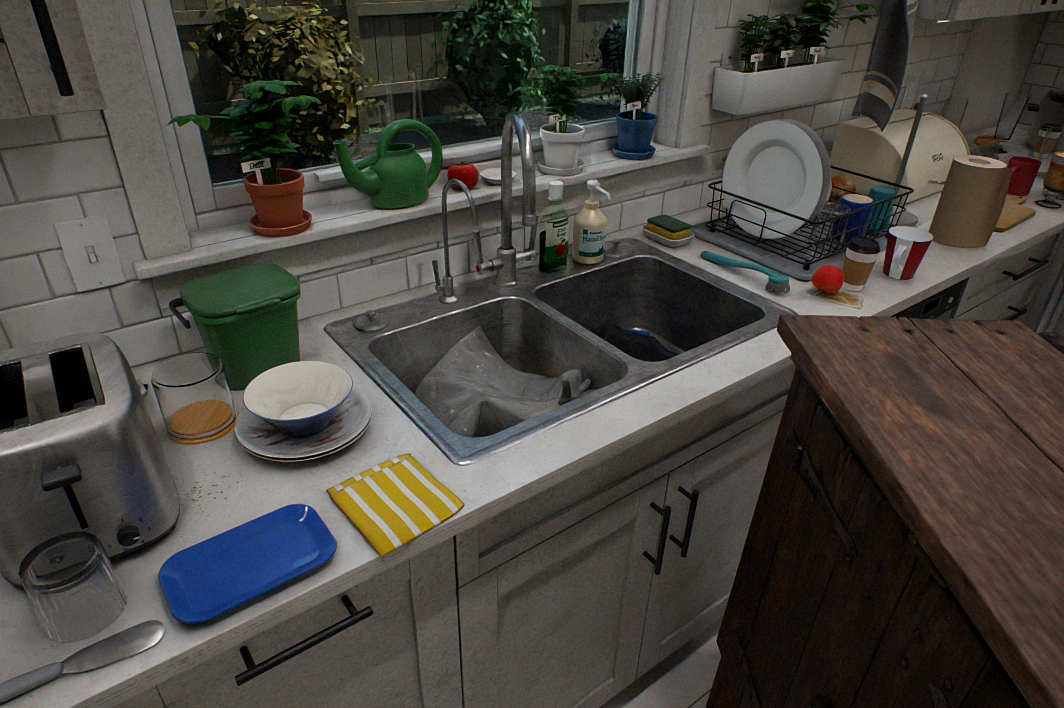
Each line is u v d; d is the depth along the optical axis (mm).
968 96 2640
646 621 1491
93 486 777
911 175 1985
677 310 1641
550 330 1407
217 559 840
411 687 1088
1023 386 942
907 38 1734
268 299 1089
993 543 692
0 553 766
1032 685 575
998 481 772
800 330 1045
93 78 731
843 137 2078
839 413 894
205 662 805
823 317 1079
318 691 959
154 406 1111
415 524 895
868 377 940
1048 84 2809
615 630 1437
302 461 1005
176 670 746
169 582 803
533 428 1075
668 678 1726
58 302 1092
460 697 1173
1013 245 1766
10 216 1006
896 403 891
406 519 899
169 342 1223
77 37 708
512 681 1272
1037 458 810
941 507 732
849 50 2048
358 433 1020
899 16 1790
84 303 1115
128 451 790
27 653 735
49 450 740
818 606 1031
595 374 1325
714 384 1197
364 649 979
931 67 2369
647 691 1695
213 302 1071
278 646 864
